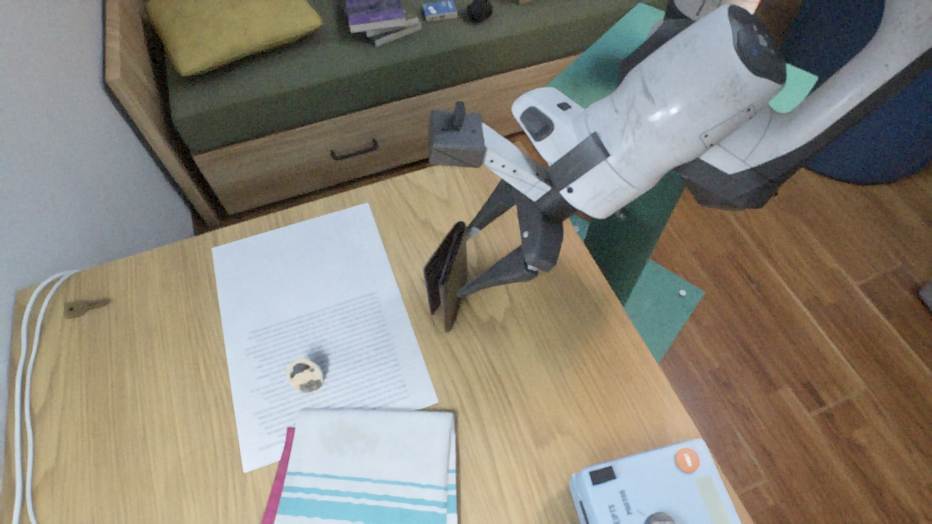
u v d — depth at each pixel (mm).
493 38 1462
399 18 1395
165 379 583
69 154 929
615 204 445
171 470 531
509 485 524
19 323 620
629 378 583
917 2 345
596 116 420
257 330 615
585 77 852
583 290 643
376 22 1388
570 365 591
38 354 599
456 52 1446
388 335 611
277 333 613
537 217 481
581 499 482
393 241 682
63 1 1109
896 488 1214
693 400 1333
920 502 1197
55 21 1039
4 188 711
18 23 887
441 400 571
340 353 599
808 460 1251
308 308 630
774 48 373
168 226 1329
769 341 1418
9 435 549
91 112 1080
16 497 511
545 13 1512
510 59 1529
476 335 611
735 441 1277
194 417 561
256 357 597
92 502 514
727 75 353
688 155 401
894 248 1580
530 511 511
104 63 1241
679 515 444
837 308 1471
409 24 1439
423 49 1425
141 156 1296
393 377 584
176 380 583
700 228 1621
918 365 1378
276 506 510
